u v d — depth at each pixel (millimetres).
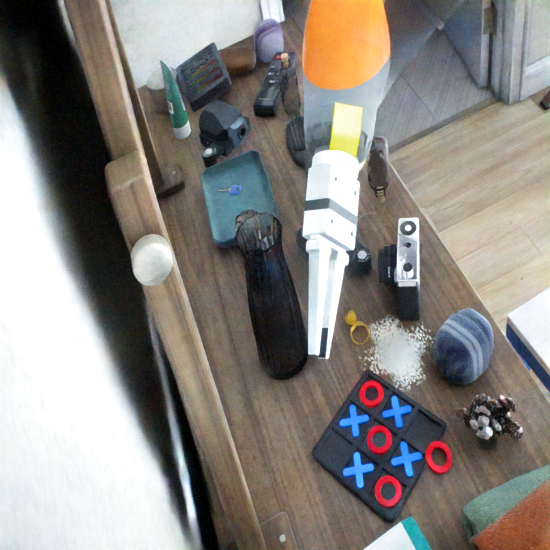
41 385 349
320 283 859
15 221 394
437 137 2630
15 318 337
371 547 734
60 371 397
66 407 386
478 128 2610
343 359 984
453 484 834
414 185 2493
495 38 2595
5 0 581
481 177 2442
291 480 885
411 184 2500
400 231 1014
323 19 889
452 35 2934
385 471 862
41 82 649
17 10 631
